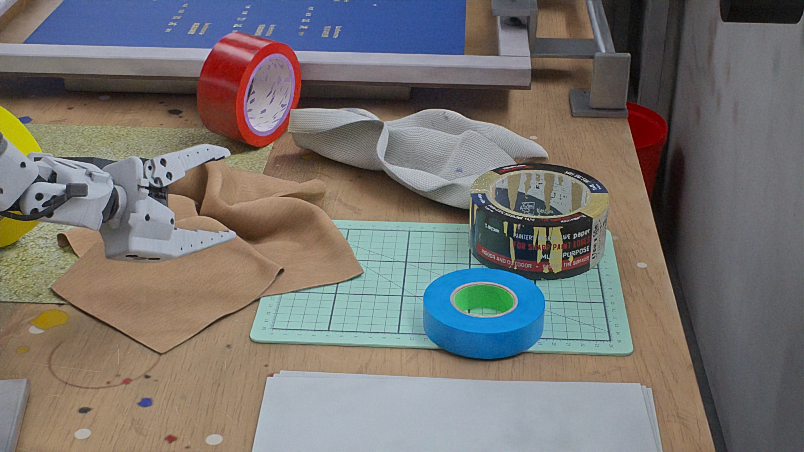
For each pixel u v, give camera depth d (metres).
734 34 2.031
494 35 1.302
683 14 2.517
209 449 0.743
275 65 1.133
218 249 0.924
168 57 1.171
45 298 0.893
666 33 2.724
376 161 1.055
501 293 0.869
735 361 1.948
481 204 0.923
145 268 0.913
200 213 0.956
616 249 0.964
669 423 0.768
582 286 0.909
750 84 1.906
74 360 0.825
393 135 1.068
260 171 1.083
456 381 0.801
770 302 1.741
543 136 1.155
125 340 0.847
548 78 1.287
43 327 0.860
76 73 1.183
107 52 1.182
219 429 0.760
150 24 1.328
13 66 1.183
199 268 0.916
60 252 0.953
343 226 0.990
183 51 1.186
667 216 2.634
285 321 0.865
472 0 1.407
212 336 0.852
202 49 1.191
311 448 0.740
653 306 0.890
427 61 1.166
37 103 1.219
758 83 1.854
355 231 0.983
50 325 0.863
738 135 1.978
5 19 1.315
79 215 0.750
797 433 1.583
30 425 0.763
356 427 0.758
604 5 3.145
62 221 0.744
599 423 0.763
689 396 0.793
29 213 0.727
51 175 0.778
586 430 0.757
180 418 0.770
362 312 0.876
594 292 0.902
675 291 2.422
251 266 0.915
